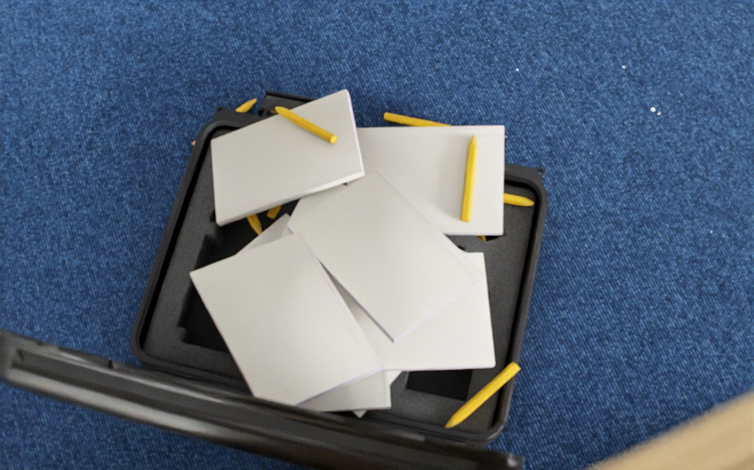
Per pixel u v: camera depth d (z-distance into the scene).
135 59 1.451
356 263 1.124
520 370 1.234
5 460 1.216
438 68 1.416
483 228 1.181
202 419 0.770
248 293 1.073
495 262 1.222
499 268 1.219
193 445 1.215
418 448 0.746
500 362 1.172
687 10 1.440
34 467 1.211
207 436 0.775
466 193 1.185
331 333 1.052
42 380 0.791
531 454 1.190
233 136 1.287
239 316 1.053
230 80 1.426
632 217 1.309
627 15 1.440
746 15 1.434
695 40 1.418
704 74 1.393
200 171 1.296
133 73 1.441
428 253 1.138
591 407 1.209
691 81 1.389
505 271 1.217
